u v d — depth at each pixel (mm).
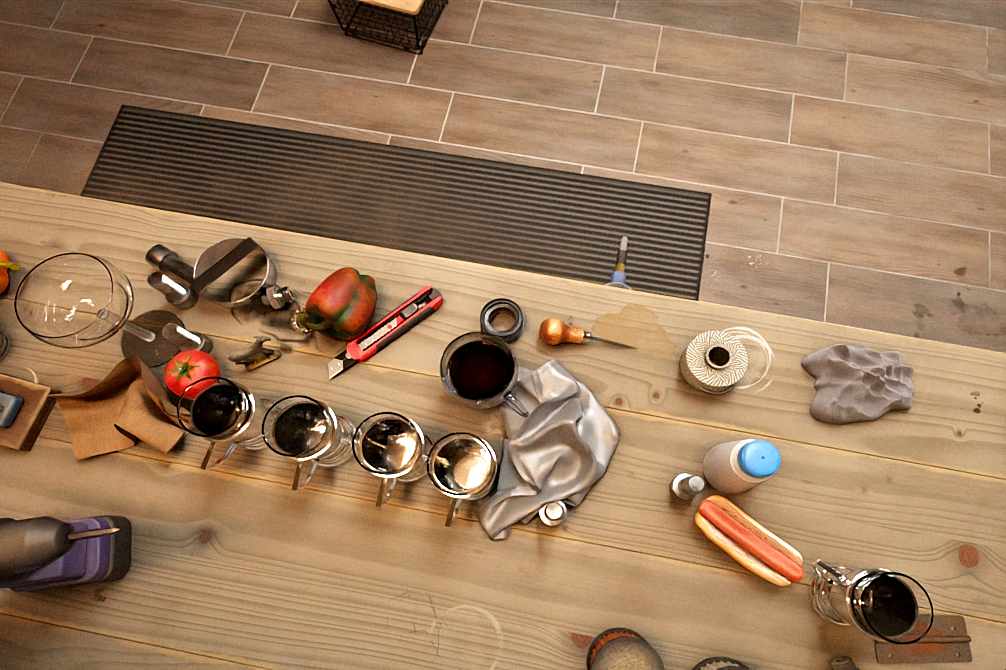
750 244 1782
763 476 600
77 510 694
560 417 681
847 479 704
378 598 667
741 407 728
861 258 1769
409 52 1966
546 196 1826
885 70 1959
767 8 2032
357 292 708
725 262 1766
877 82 1946
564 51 1982
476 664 648
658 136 1889
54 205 806
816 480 703
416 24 2013
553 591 669
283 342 752
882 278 1751
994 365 743
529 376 717
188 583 672
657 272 1755
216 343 751
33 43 1992
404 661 649
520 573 674
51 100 1928
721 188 1836
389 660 649
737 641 654
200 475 705
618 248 1775
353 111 1916
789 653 651
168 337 685
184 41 1994
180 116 1908
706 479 704
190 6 2036
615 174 1850
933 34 2000
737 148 1876
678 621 660
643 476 705
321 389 735
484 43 1991
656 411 727
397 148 1874
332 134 1891
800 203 1821
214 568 676
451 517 619
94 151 1874
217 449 714
